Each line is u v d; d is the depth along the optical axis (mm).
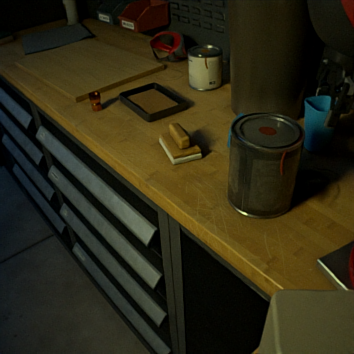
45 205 1589
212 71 930
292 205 604
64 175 1157
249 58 711
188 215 599
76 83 1009
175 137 714
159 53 1208
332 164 687
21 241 1866
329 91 628
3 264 1747
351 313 259
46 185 1403
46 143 1074
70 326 1474
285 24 631
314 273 493
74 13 1553
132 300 1166
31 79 1097
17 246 1839
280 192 551
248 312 605
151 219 757
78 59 1166
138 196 761
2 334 1445
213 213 599
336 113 631
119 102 932
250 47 693
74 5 1537
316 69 883
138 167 708
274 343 251
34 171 1480
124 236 942
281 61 687
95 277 1334
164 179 675
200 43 1173
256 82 738
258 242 545
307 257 516
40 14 1614
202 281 693
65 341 1420
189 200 626
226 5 1016
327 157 705
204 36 1144
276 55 679
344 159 698
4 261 1762
